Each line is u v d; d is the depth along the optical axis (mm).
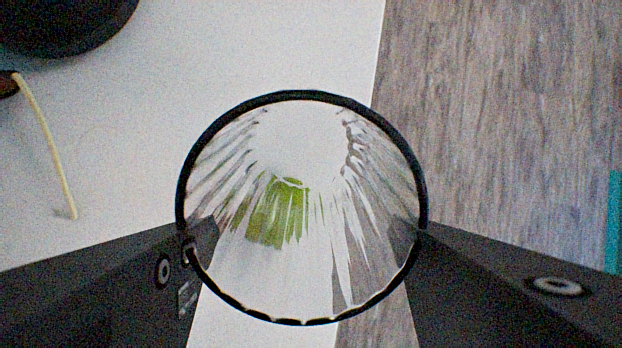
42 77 336
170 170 343
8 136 329
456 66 1379
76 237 328
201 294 336
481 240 76
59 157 332
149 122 344
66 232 327
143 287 69
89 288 52
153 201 338
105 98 341
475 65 1388
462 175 1343
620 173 1417
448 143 1347
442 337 75
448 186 1333
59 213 328
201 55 355
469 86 1378
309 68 367
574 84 1432
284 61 364
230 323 337
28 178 327
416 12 1380
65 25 327
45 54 327
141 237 82
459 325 66
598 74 1449
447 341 72
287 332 342
